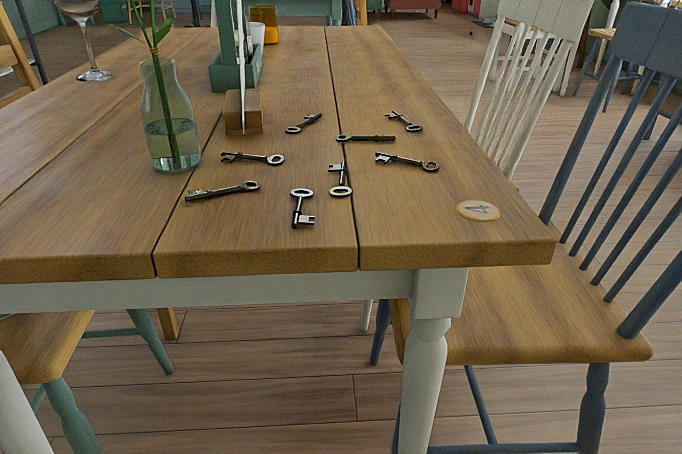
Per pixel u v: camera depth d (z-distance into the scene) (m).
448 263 0.407
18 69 1.265
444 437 1.061
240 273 0.400
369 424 1.090
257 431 1.075
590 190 0.868
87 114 0.693
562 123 2.874
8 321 0.738
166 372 1.207
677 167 0.683
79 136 0.619
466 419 1.101
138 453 1.030
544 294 0.791
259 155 0.542
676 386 1.181
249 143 0.592
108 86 0.826
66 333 0.717
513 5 1.215
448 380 1.199
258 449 1.037
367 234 0.408
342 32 1.305
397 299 0.782
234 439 1.058
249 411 1.121
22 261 0.381
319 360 1.257
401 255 0.400
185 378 1.206
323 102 0.741
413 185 0.490
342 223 0.424
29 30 3.306
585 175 2.239
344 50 1.091
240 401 1.146
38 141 0.600
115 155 0.560
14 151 0.572
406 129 0.625
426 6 6.590
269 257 0.393
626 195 0.769
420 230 0.414
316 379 1.202
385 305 1.084
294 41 1.190
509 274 0.838
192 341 1.317
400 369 1.230
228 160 0.547
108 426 1.087
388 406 1.132
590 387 0.784
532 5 1.129
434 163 0.529
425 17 6.830
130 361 1.255
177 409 1.126
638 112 3.053
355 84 0.834
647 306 0.668
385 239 0.401
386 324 1.127
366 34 1.276
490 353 0.685
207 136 0.614
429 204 0.454
